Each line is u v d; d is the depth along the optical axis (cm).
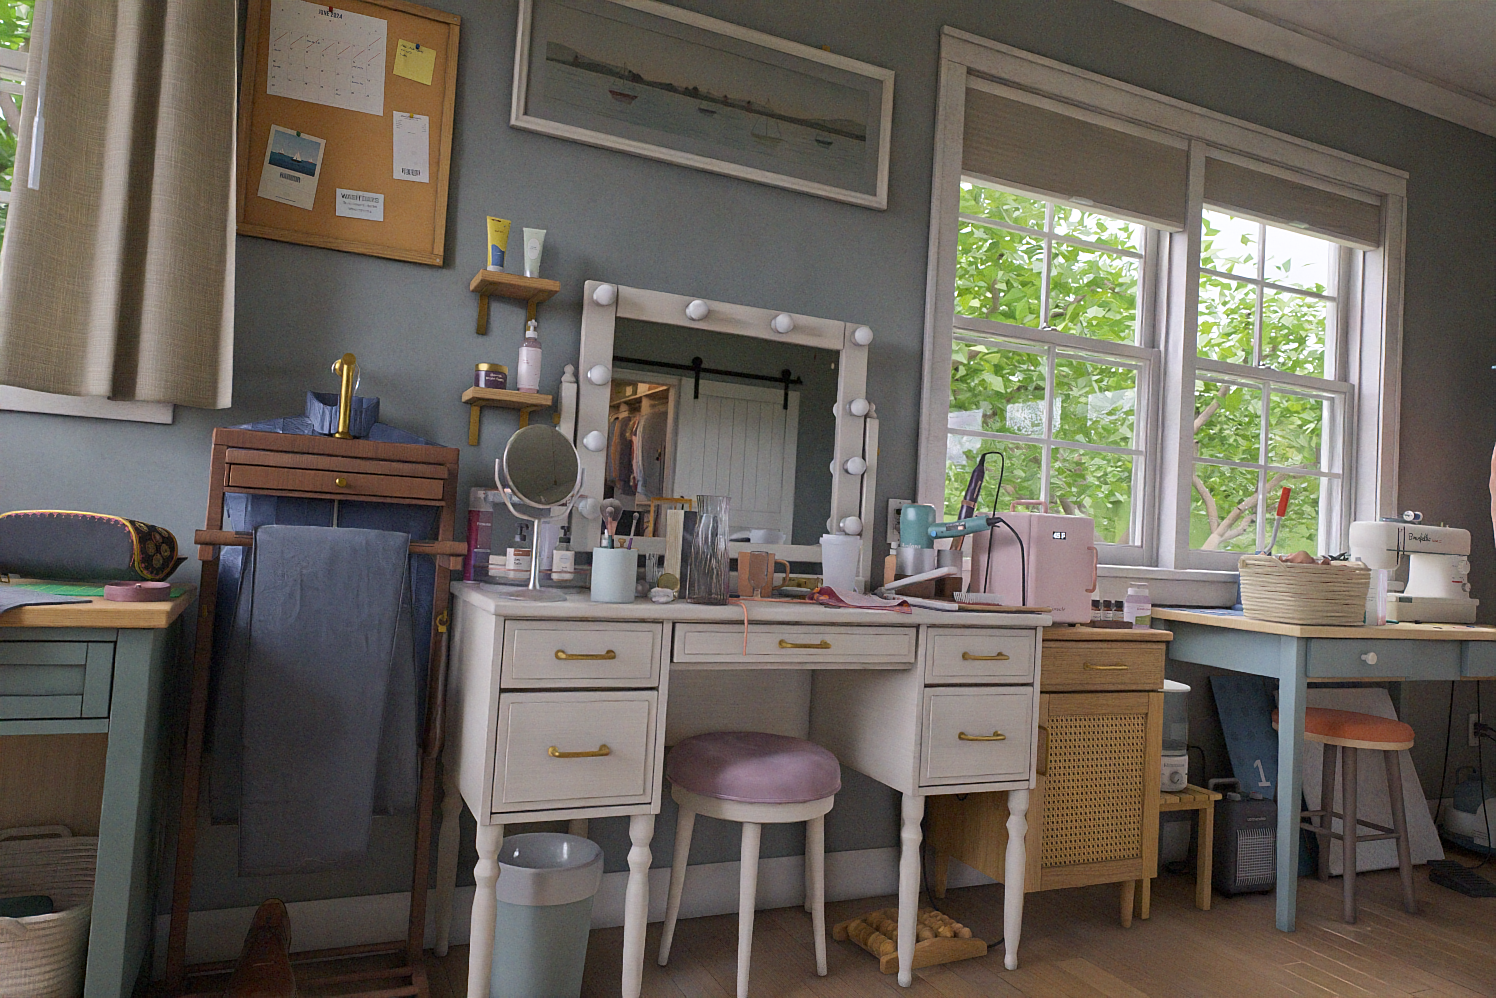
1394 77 339.0
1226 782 278.1
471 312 213.6
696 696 229.8
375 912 202.3
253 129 195.9
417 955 189.2
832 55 248.9
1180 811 297.7
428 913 206.5
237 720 168.9
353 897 201.6
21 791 176.4
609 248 226.7
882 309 256.9
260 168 196.3
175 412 190.3
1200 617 271.1
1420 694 345.6
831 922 232.9
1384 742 256.8
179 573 190.1
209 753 191.8
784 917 234.2
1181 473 300.8
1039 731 224.7
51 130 172.3
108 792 141.7
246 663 164.3
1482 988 219.4
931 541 234.6
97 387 173.6
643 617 176.4
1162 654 240.8
